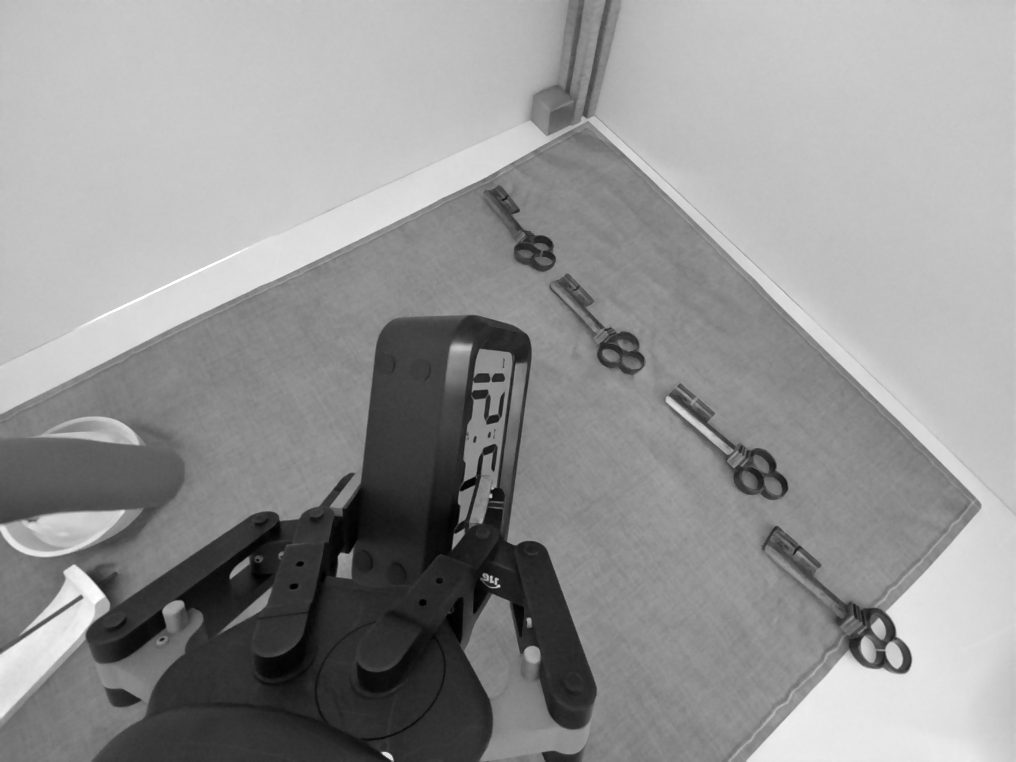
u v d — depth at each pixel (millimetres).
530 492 382
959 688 336
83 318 422
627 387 425
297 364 420
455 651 117
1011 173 282
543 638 121
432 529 170
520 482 385
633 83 498
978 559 375
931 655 345
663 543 370
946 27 272
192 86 331
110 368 411
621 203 517
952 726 326
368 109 429
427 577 132
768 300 471
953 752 320
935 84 290
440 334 170
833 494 392
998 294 321
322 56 368
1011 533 385
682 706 325
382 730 97
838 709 328
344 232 485
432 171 526
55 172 321
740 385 430
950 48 275
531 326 447
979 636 351
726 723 322
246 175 409
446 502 170
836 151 363
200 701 99
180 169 371
